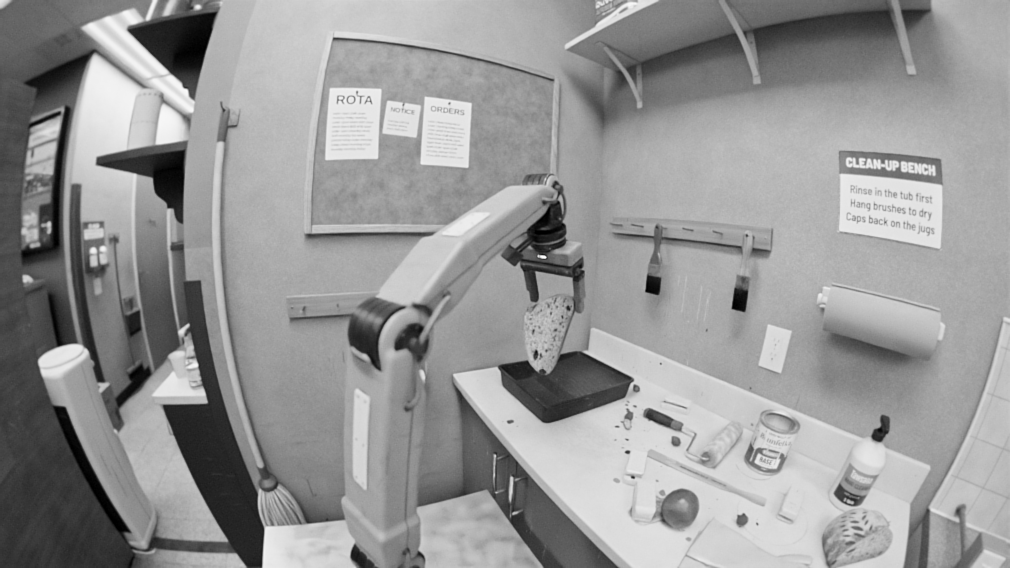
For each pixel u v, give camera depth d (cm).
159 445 119.4
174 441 129.9
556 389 96.3
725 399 79.9
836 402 52.1
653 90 95.4
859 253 47.7
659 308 103.9
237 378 68.9
